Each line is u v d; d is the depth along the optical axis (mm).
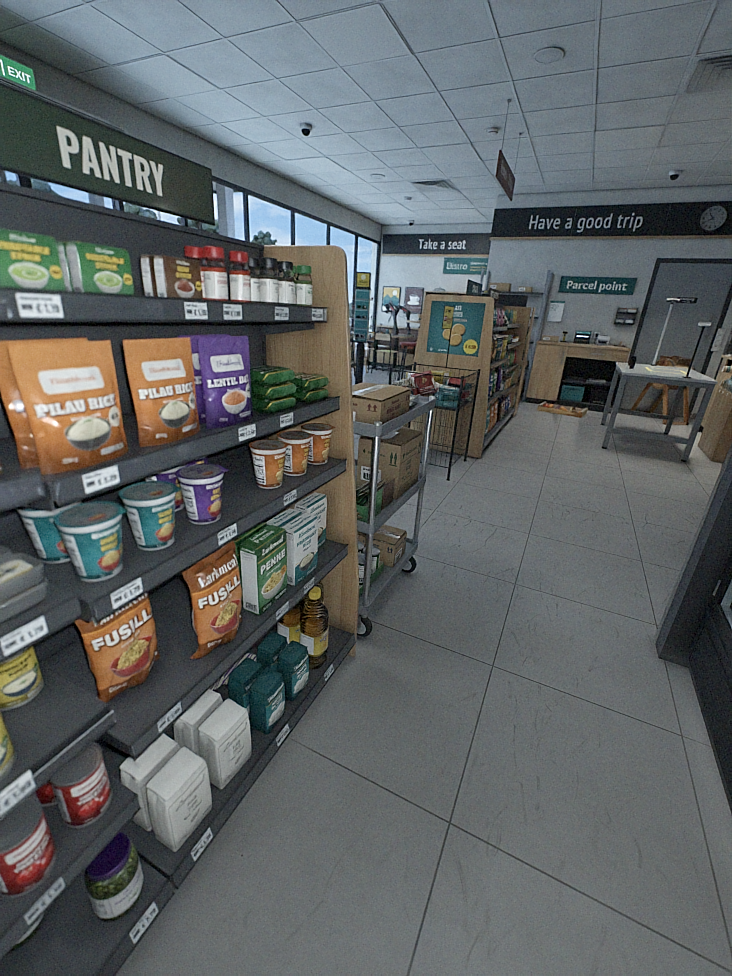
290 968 844
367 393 1445
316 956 862
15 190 686
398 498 1754
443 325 3331
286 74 3466
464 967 859
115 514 676
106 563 680
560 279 6477
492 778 1215
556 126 4091
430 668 1579
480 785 1195
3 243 530
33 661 705
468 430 3754
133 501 726
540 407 6169
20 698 692
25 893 640
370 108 3961
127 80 3724
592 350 6102
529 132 4258
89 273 629
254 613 1066
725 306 5762
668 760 1297
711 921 949
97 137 802
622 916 948
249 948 867
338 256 1131
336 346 1217
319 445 1220
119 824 751
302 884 968
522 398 7081
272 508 1002
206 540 824
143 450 724
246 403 924
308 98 3844
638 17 2581
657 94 3419
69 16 2905
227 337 862
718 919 953
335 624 1574
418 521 2049
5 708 686
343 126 4390
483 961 869
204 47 3165
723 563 1492
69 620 628
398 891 966
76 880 841
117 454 686
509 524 2720
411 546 2094
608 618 1907
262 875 979
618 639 1783
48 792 742
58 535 704
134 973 826
